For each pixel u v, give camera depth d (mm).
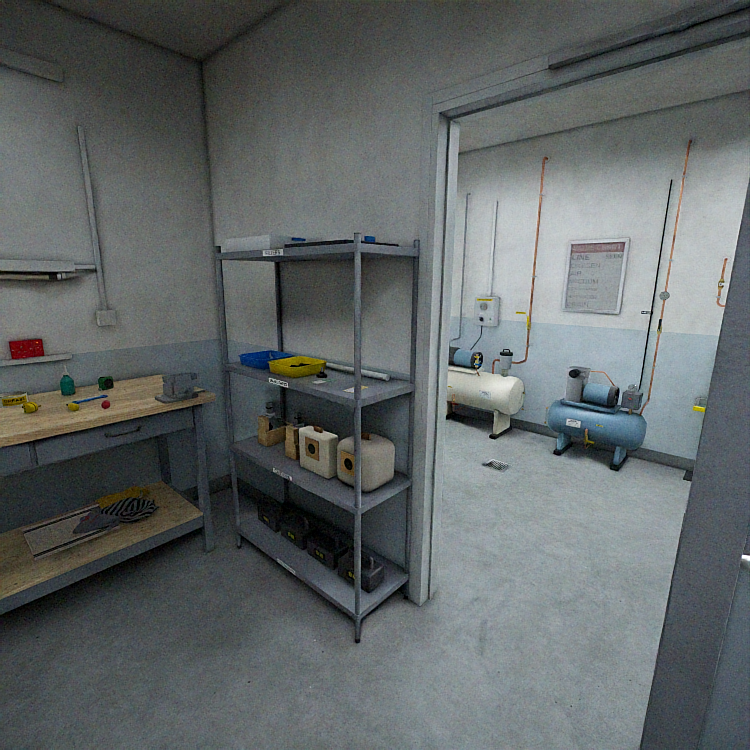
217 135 2471
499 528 2560
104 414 1811
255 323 2517
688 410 3286
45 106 1987
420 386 1744
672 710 430
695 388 3234
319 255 1608
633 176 3285
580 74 1211
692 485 388
